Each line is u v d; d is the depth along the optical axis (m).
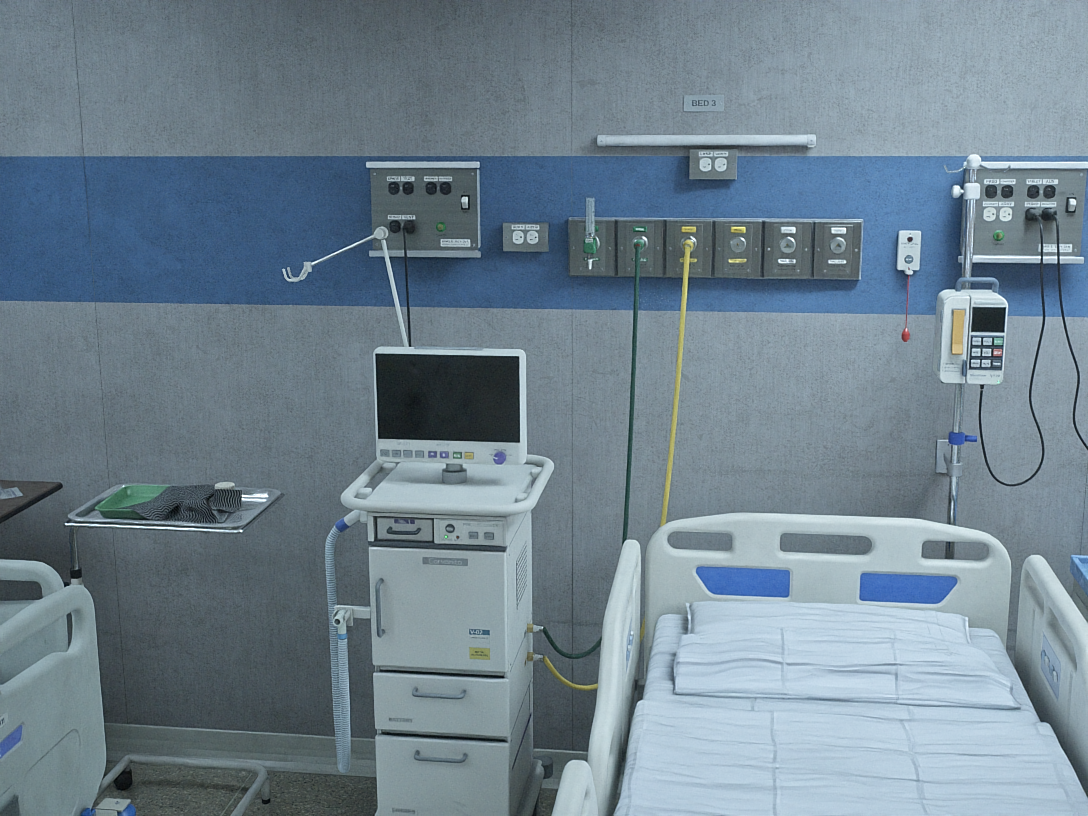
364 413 3.854
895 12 3.429
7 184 3.856
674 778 2.617
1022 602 3.293
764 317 3.639
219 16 3.670
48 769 2.857
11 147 3.831
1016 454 3.624
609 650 2.835
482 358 3.294
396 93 3.648
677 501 3.782
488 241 3.699
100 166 3.806
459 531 3.226
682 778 2.617
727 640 3.122
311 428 3.886
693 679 3.039
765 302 3.630
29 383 3.978
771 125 3.530
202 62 3.703
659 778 2.617
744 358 3.670
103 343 3.919
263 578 4.008
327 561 3.463
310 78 3.671
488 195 3.672
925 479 3.672
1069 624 2.839
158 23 3.697
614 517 3.817
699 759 2.692
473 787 3.367
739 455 3.730
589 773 2.268
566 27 3.549
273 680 4.075
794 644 3.072
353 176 3.713
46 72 3.770
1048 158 3.453
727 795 2.552
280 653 4.053
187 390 3.914
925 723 2.838
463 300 3.744
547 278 3.698
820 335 3.629
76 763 2.980
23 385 3.982
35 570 3.064
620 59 3.548
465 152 3.656
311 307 3.809
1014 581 3.698
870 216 3.545
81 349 3.933
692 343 3.681
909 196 3.521
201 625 4.069
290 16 3.643
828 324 3.620
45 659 2.871
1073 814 2.472
